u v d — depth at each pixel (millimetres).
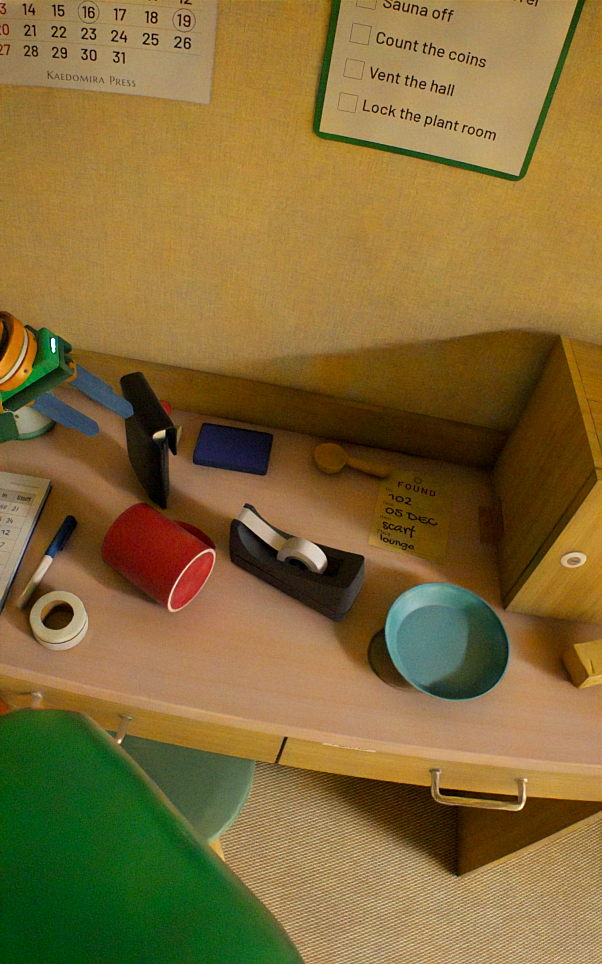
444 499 863
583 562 661
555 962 1162
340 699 653
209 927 121
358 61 554
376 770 731
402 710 654
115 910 115
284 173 651
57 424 848
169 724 697
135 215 703
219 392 867
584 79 538
